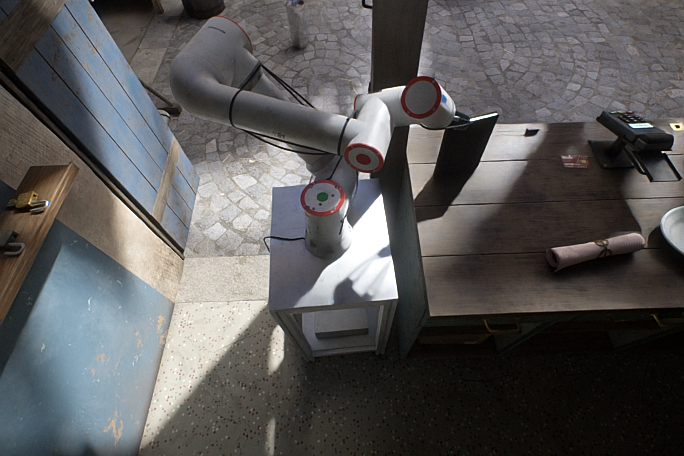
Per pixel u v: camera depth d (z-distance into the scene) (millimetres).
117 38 3128
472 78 2701
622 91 2577
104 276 1318
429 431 1493
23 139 1021
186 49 709
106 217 1347
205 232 2045
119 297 1397
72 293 1168
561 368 1605
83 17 1293
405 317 1339
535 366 1613
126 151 1491
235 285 1868
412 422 1512
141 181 1588
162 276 1720
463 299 903
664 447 1440
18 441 974
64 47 1194
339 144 670
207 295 1843
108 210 1359
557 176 1100
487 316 897
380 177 1262
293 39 2901
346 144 669
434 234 1004
